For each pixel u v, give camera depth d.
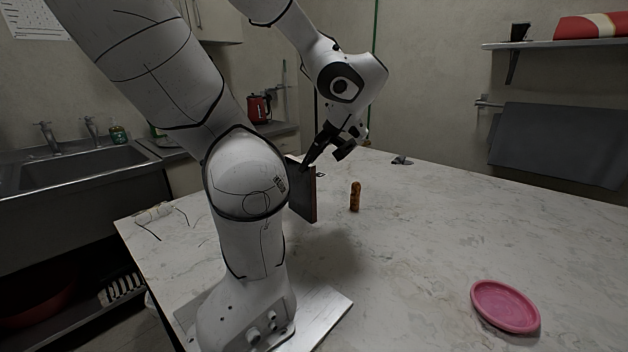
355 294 0.568
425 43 1.617
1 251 0.919
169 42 0.255
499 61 1.394
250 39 2.019
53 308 1.197
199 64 0.281
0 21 1.111
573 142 1.191
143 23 0.238
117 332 1.337
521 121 1.300
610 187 1.145
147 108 0.276
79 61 1.334
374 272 0.628
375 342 0.468
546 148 1.266
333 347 0.461
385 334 0.482
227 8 1.547
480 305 0.528
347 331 0.489
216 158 0.299
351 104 0.589
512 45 1.118
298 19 0.511
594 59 1.156
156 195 1.274
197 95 0.282
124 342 1.287
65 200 1.016
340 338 0.476
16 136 1.241
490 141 1.443
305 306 0.530
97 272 1.455
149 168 1.210
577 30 1.052
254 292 0.426
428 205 0.923
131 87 0.261
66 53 1.290
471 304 0.540
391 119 1.955
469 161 1.670
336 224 0.820
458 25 1.467
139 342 1.287
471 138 1.617
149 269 0.644
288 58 2.351
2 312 1.202
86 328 1.358
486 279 0.565
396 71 1.805
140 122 1.619
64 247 1.055
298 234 0.773
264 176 0.282
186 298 0.562
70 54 1.302
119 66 0.247
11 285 1.267
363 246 0.718
